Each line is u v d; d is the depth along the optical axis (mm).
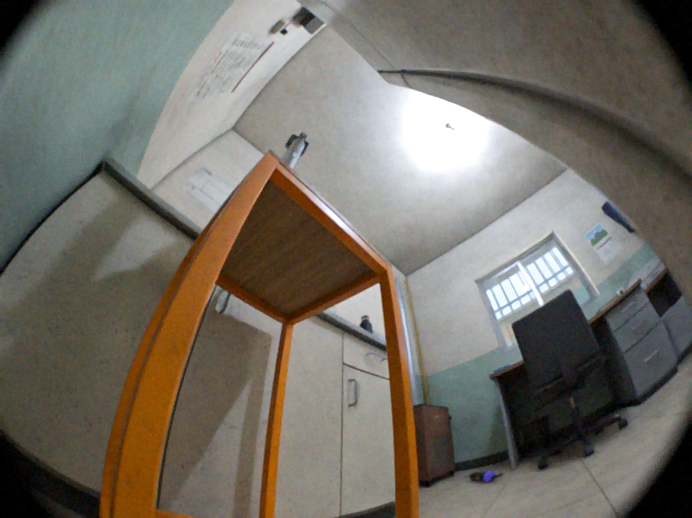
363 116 2025
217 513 253
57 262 280
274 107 1959
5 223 129
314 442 566
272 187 428
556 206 2064
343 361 867
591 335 663
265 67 1327
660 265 601
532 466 656
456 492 728
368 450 673
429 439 1320
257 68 1208
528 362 880
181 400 392
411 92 1830
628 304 715
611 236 1332
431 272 3161
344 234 468
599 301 1250
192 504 235
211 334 551
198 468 311
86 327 295
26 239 219
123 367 327
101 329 325
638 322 597
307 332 819
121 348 345
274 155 390
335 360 839
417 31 152
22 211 180
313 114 2019
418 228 2897
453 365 2179
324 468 522
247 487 351
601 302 1227
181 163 1368
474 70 131
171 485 239
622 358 622
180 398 393
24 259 196
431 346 2523
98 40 148
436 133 2086
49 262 260
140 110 488
